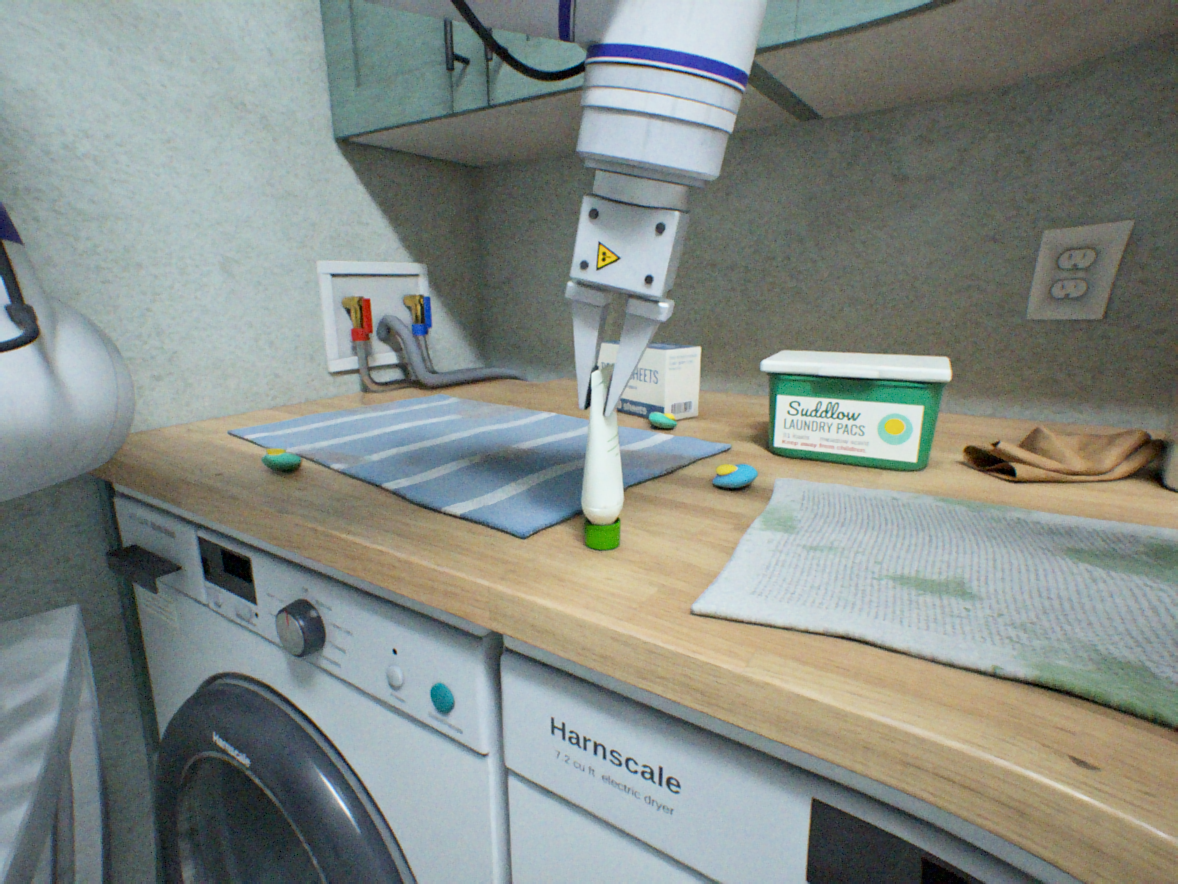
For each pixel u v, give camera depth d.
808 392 0.726
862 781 0.350
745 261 1.139
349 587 0.602
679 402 0.963
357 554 0.539
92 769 0.574
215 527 0.728
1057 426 0.907
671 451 0.780
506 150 1.242
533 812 0.517
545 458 0.757
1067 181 0.881
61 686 0.459
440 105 0.978
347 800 0.653
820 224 1.057
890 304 1.024
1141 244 0.859
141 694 0.972
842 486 0.637
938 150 0.947
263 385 1.086
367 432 0.895
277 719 0.701
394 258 1.280
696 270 1.193
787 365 0.726
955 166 0.940
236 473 0.723
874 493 0.616
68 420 0.467
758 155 1.090
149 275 0.921
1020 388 0.950
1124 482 0.665
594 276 0.420
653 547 0.512
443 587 0.483
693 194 1.167
